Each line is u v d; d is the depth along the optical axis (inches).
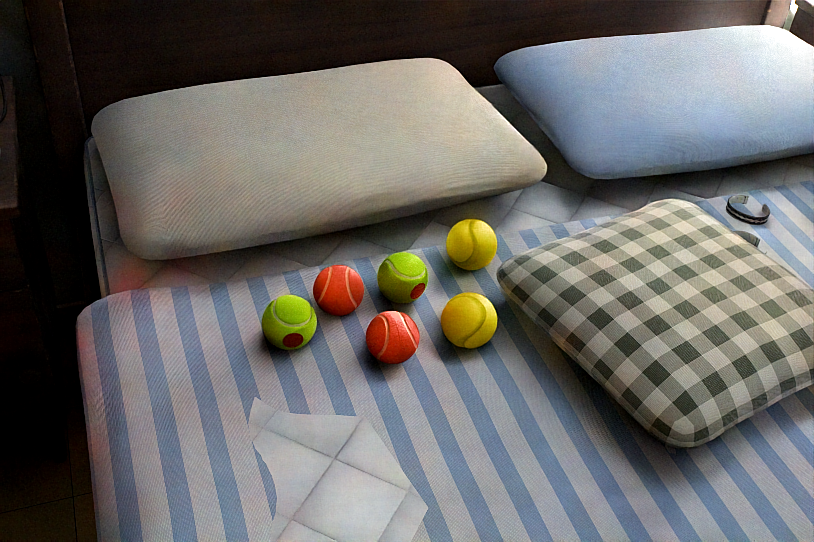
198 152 49.96
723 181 59.13
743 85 58.95
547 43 68.03
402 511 38.77
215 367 44.25
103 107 59.81
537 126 62.71
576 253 46.68
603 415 43.47
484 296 49.35
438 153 51.45
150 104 54.45
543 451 41.64
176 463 39.39
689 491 40.42
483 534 38.16
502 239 53.16
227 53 60.27
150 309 46.43
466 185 51.31
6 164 50.45
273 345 45.69
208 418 41.73
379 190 49.65
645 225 48.74
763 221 55.60
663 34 65.11
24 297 52.17
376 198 49.56
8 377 55.38
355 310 47.94
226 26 59.09
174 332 45.56
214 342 45.53
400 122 53.15
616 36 65.32
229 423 41.73
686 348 41.69
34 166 62.99
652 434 40.30
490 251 49.52
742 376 41.16
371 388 43.91
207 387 43.18
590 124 55.48
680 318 43.00
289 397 43.18
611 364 41.86
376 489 39.54
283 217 47.81
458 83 58.29
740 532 38.96
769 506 40.06
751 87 58.82
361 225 50.61
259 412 42.39
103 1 55.56
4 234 49.25
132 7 56.36
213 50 59.82
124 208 47.87
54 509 60.66
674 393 40.14
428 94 56.02
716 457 41.95
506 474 40.55
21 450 64.09
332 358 45.25
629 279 44.96
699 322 42.88
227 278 49.27
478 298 45.14
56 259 68.22
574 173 58.75
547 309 44.62
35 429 58.72
